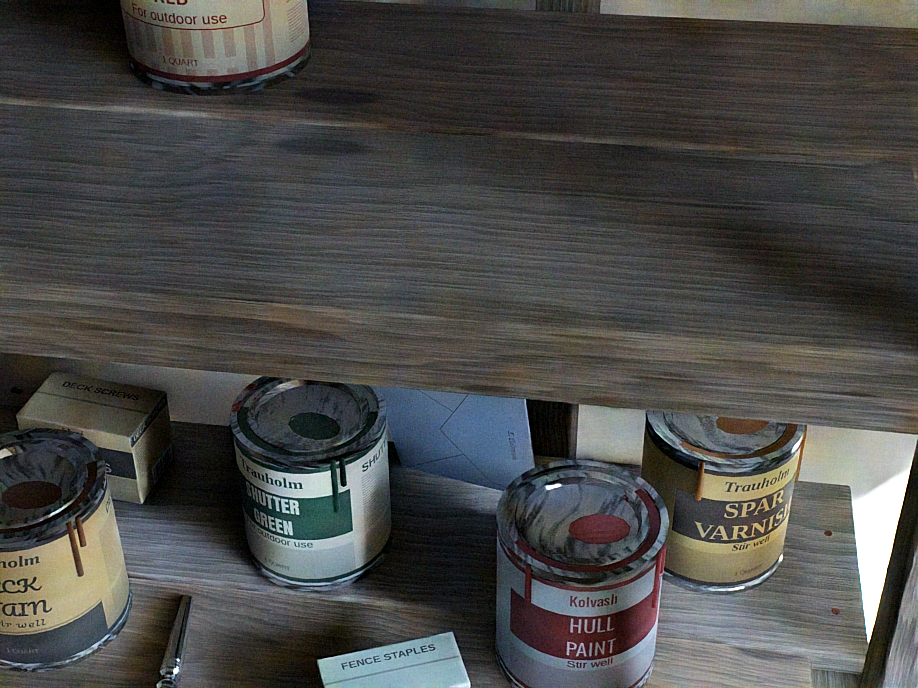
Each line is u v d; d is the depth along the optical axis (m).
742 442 0.933
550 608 0.845
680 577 0.980
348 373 0.639
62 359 1.254
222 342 0.640
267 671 0.926
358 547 0.976
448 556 1.012
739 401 0.613
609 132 0.745
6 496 0.895
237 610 0.971
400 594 0.982
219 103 0.779
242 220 0.672
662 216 0.671
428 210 0.678
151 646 0.945
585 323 0.596
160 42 0.775
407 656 0.870
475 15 0.881
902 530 0.660
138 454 1.038
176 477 1.088
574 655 0.863
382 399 0.967
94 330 0.648
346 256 0.644
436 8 0.892
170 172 0.713
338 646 0.943
